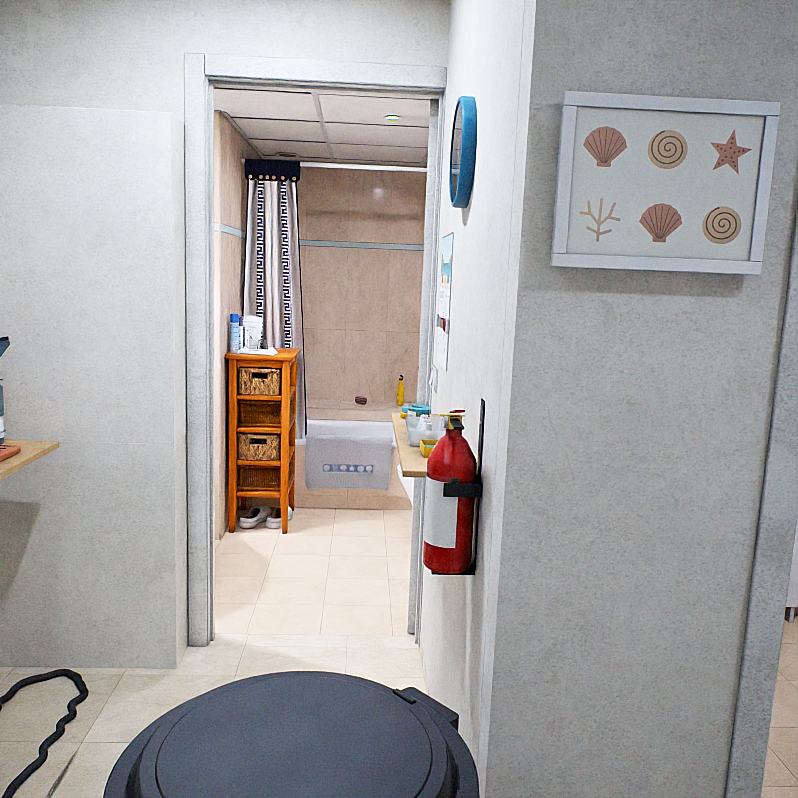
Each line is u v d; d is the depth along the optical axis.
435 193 2.724
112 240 2.489
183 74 2.582
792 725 2.549
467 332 1.896
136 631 2.720
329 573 3.686
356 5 2.571
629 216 1.254
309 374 5.524
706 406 1.344
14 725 2.378
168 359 2.563
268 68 2.579
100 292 2.515
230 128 3.999
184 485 2.782
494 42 1.618
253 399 4.083
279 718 1.228
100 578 2.681
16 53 2.546
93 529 2.650
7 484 2.609
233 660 2.828
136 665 2.742
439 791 1.073
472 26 1.983
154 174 2.461
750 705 1.432
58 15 2.532
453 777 1.133
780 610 1.402
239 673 2.738
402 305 5.472
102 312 2.527
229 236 4.067
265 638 3.007
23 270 2.492
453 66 2.413
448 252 2.350
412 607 3.069
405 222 5.375
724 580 1.401
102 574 2.679
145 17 2.546
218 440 3.995
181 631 2.807
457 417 1.594
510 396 1.324
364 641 3.015
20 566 2.660
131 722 2.419
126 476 2.624
